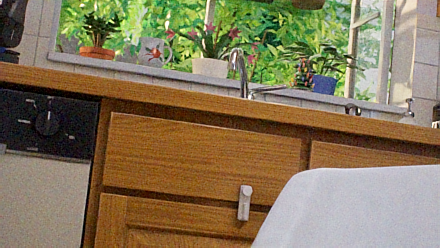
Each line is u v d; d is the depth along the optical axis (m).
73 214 1.843
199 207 1.918
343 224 1.709
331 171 1.701
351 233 1.719
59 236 1.830
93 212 1.876
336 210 1.699
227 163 1.944
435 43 2.800
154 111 1.935
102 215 1.860
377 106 2.706
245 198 1.936
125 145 1.888
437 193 1.785
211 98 1.927
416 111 2.756
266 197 1.960
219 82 2.579
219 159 1.941
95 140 1.911
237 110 1.940
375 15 3.005
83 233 1.890
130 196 1.901
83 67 2.491
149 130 1.906
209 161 1.934
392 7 2.962
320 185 1.646
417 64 2.774
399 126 2.041
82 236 1.899
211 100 1.927
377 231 1.749
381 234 1.750
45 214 1.827
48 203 1.831
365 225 1.741
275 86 2.464
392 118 2.731
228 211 1.934
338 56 3.012
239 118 1.985
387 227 1.758
